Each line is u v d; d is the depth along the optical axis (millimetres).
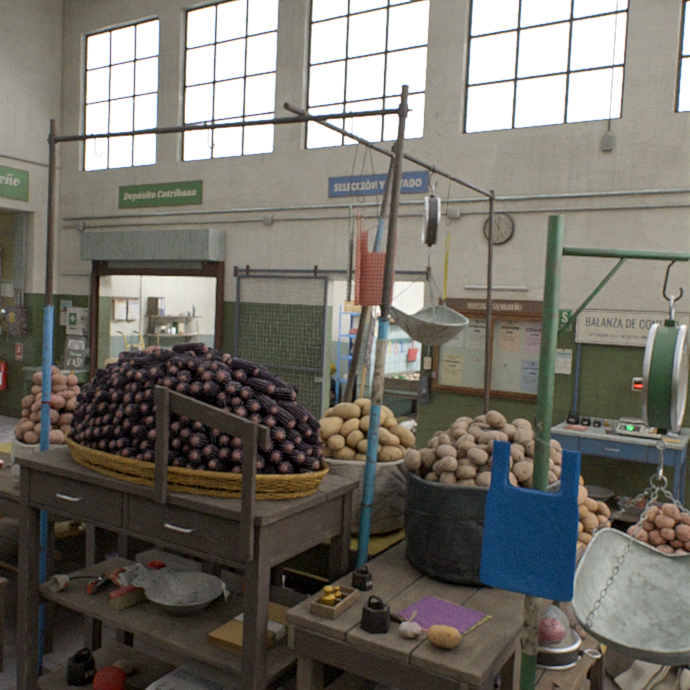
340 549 2410
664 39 5785
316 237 7653
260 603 2012
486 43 6682
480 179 6653
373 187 7248
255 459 1960
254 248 8110
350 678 2246
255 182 8073
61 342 9998
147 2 8897
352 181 7378
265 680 2060
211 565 2904
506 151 6513
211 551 2095
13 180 9282
